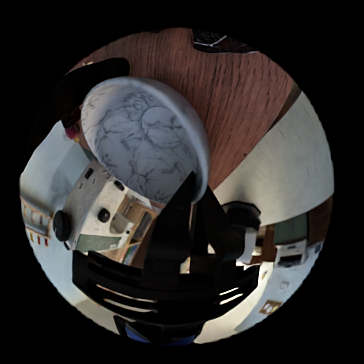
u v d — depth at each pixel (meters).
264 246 1.228
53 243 0.145
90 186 0.168
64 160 0.221
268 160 0.166
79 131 0.169
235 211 0.372
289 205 0.205
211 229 0.060
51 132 0.091
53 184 0.183
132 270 0.051
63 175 0.238
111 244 0.279
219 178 0.136
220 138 0.088
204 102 0.064
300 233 0.356
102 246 0.220
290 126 0.071
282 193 0.199
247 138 0.072
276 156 0.143
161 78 0.053
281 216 0.274
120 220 0.400
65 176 0.252
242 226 0.332
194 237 0.081
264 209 0.306
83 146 0.262
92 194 0.162
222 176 0.130
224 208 0.426
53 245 0.139
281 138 0.106
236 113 0.059
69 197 0.144
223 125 0.075
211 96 0.057
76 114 0.095
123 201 0.677
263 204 0.289
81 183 0.166
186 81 0.051
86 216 0.143
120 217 0.407
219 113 0.067
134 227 0.610
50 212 0.166
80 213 0.138
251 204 0.321
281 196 0.209
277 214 0.281
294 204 0.184
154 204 0.423
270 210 0.290
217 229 0.058
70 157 0.252
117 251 0.508
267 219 0.348
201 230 0.084
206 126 0.084
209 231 0.061
